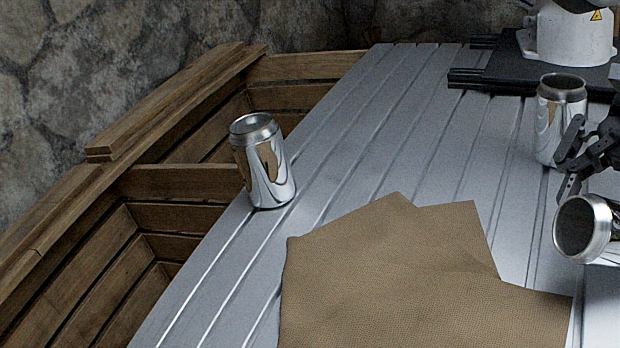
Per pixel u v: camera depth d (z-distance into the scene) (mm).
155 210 1088
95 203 1001
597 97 745
